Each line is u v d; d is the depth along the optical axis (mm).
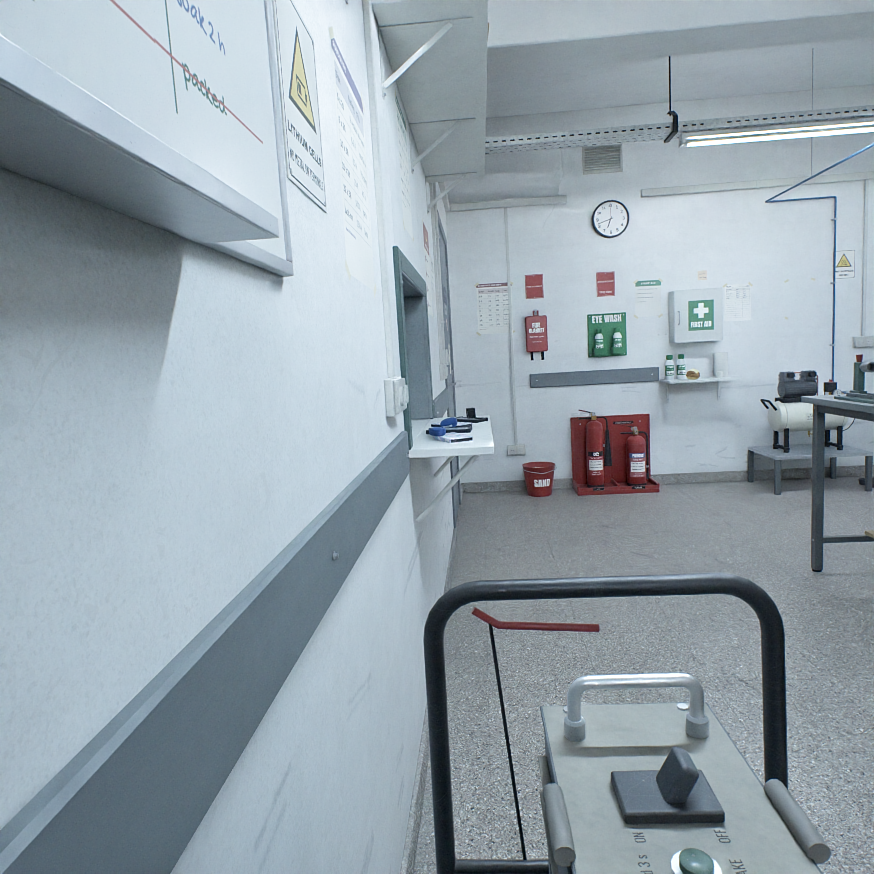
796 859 343
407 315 2623
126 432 408
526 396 5317
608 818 381
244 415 610
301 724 738
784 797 378
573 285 5179
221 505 547
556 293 5196
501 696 754
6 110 234
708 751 438
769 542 3662
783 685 718
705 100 4936
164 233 471
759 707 2041
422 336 2629
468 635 2686
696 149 4985
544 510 4691
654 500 4794
